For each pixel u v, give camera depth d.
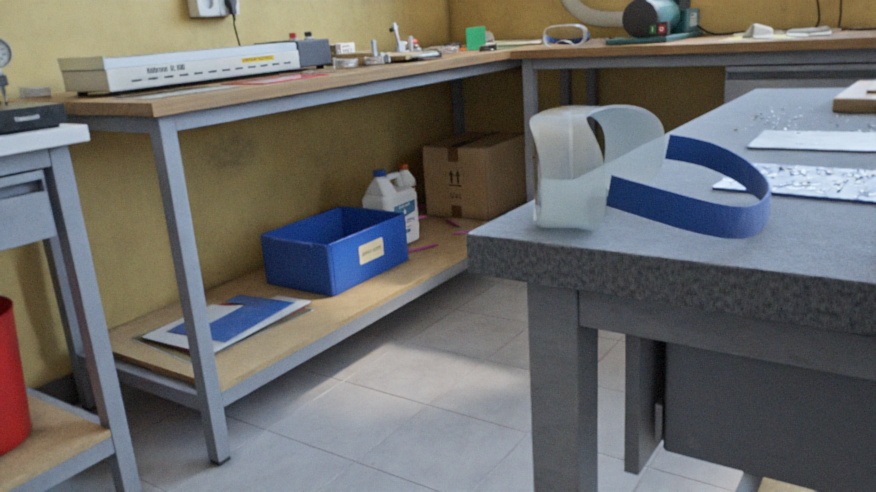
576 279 0.476
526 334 2.422
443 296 2.803
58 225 1.487
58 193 1.453
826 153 0.692
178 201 1.613
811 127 0.831
